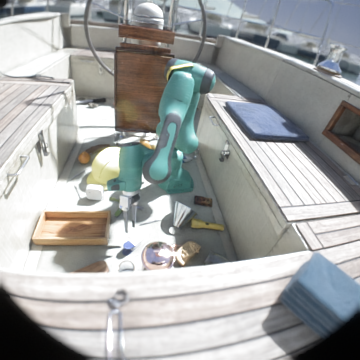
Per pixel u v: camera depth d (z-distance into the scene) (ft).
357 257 1.690
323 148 3.466
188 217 3.154
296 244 1.877
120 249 2.770
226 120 3.706
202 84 2.625
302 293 1.137
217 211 3.673
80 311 1.057
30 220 2.529
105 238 2.688
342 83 3.223
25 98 3.085
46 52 5.509
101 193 3.304
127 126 4.741
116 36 6.892
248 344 1.058
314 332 1.123
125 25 3.421
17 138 2.227
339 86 3.270
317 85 3.725
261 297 1.317
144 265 2.126
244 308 1.243
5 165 1.897
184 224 3.183
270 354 1.006
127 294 1.201
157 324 1.092
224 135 3.545
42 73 4.249
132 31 3.494
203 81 2.607
